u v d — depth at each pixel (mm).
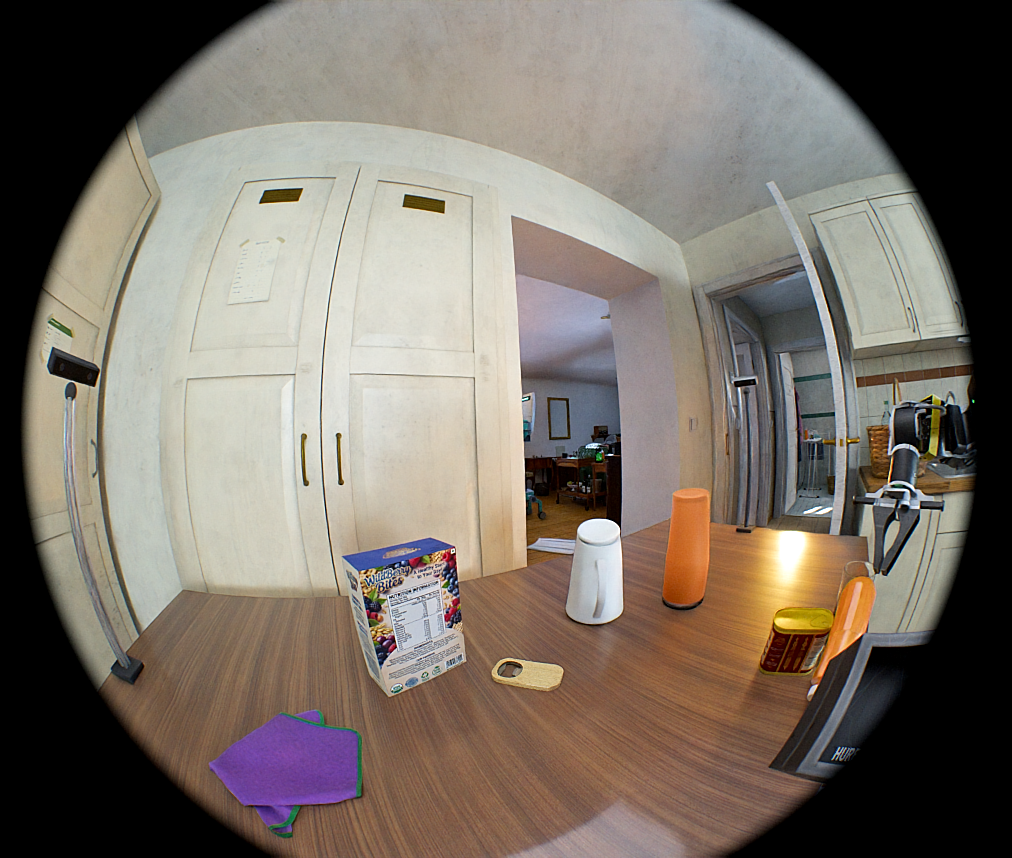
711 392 1687
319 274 666
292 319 639
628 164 1098
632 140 922
